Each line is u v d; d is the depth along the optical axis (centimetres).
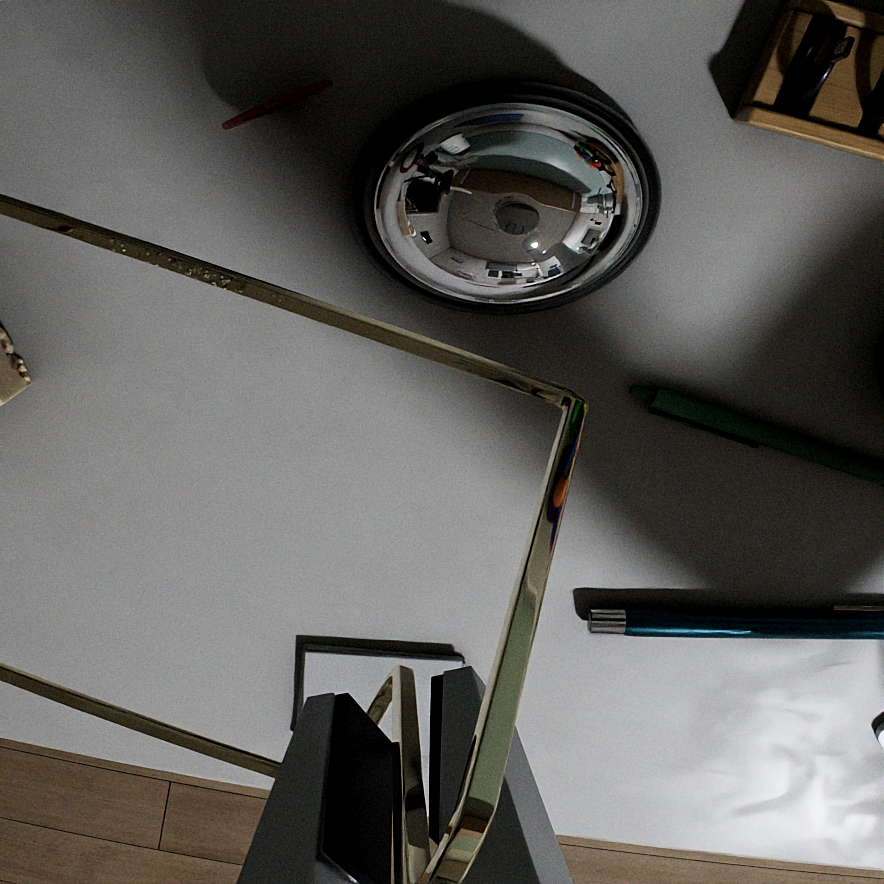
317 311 20.1
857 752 56.3
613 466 48.6
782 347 47.4
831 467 49.1
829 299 46.8
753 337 47.1
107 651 49.1
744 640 52.8
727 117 43.2
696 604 51.7
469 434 47.3
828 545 51.4
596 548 50.0
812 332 47.3
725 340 47.0
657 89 42.4
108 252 42.2
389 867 16.8
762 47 42.1
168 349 44.1
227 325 44.1
